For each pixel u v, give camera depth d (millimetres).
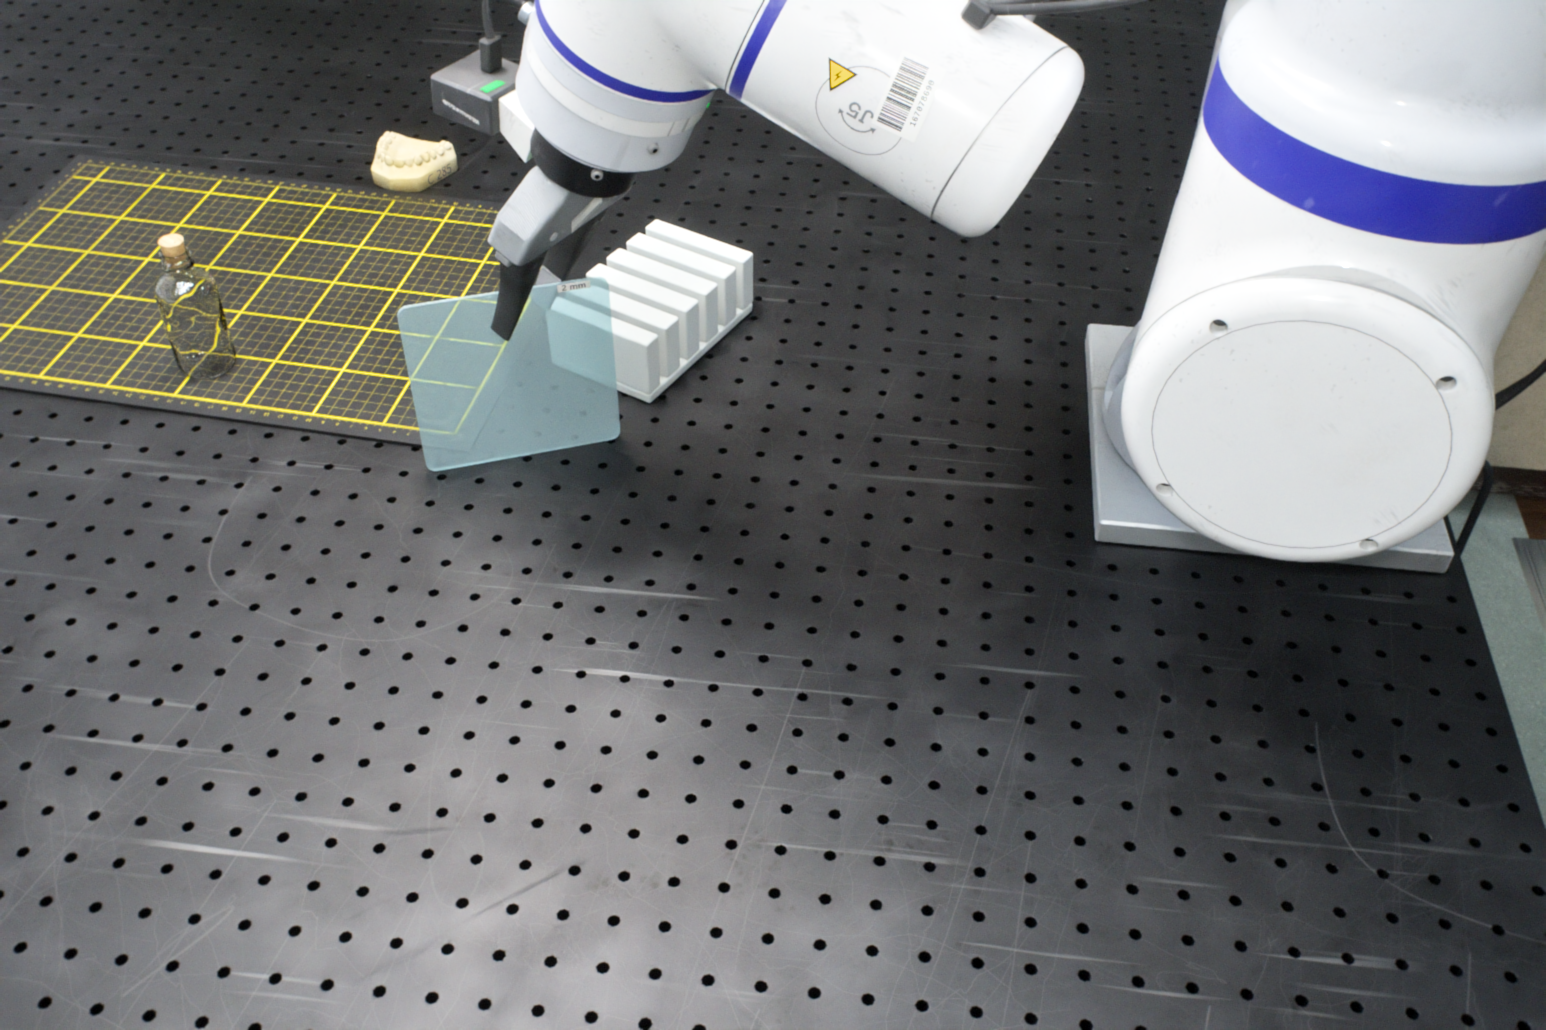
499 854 742
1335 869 744
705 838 750
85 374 1021
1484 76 555
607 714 809
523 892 726
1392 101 569
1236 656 846
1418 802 772
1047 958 703
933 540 914
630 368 997
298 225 1165
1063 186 1229
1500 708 820
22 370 1024
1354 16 564
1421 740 802
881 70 654
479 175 1231
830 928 713
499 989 687
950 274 1131
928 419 1001
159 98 1323
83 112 1306
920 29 652
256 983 688
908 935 711
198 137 1272
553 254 884
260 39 1413
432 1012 679
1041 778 781
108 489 939
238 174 1222
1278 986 693
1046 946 707
